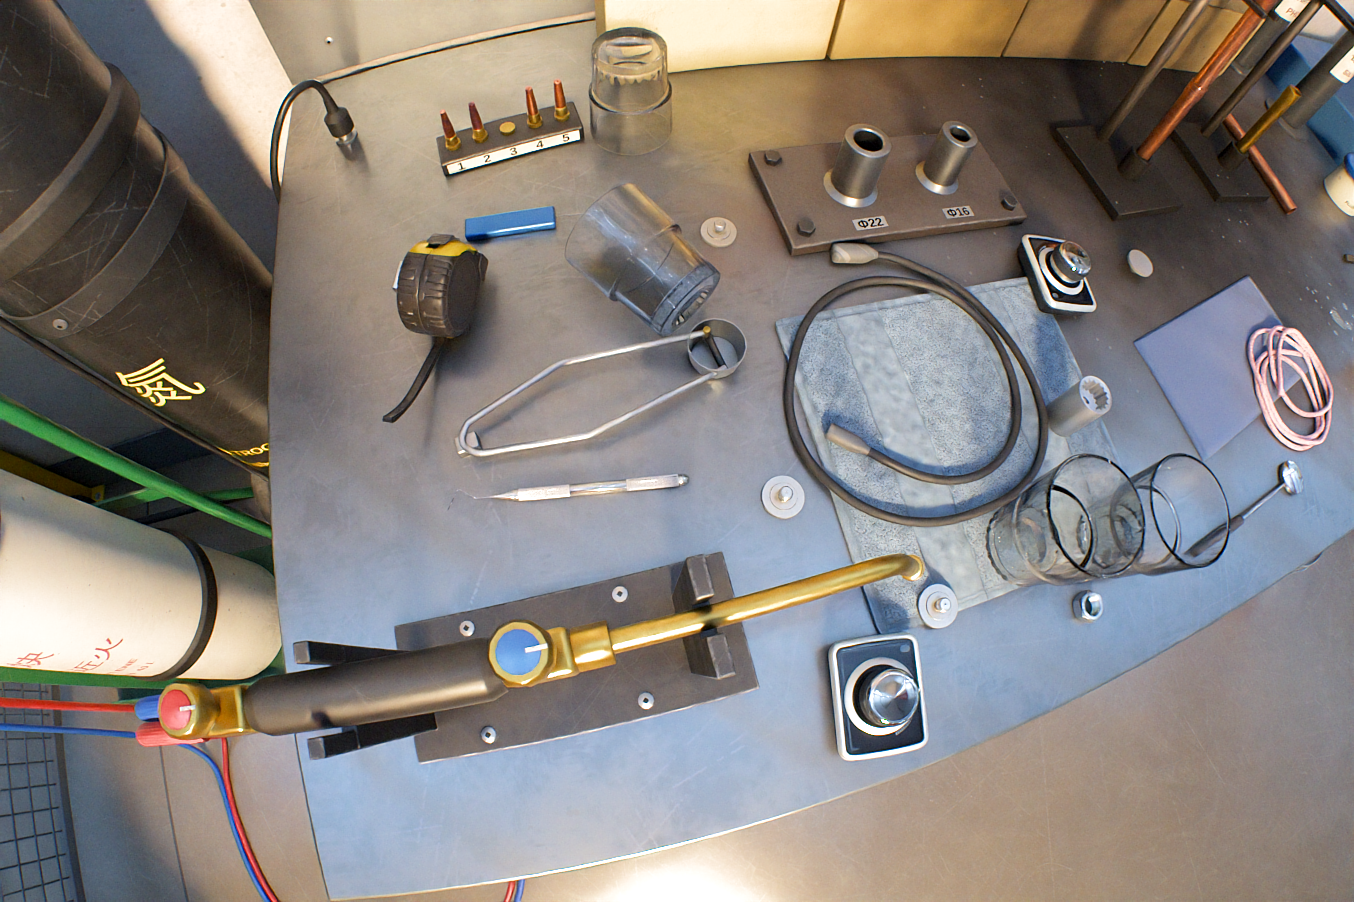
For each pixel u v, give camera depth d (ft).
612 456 1.387
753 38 1.746
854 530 1.319
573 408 1.425
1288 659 3.577
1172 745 3.421
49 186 1.035
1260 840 3.096
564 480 1.367
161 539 2.685
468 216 1.618
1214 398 1.452
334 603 1.265
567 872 3.261
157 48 1.510
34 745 3.291
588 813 1.131
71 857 2.724
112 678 2.744
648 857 3.301
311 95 1.829
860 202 1.586
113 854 3.079
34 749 3.280
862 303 1.531
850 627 1.261
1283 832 3.094
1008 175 1.714
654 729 1.192
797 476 1.374
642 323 1.502
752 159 1.649
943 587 1.262
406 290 1.288
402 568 1.296
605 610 1.254
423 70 1.850
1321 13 2.129
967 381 1.445
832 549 1.319
